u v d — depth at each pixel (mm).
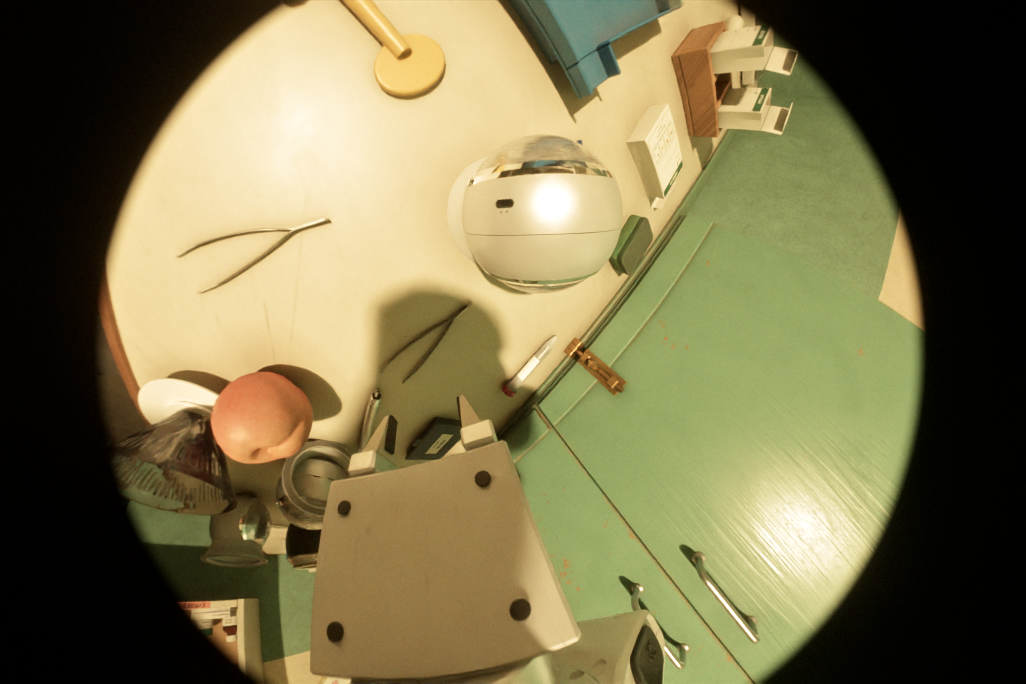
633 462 224
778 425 115
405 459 293
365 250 112
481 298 188
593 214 69
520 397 348
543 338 277
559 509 268
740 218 193
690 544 137
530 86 83
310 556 138
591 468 259
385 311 147
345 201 87
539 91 87
